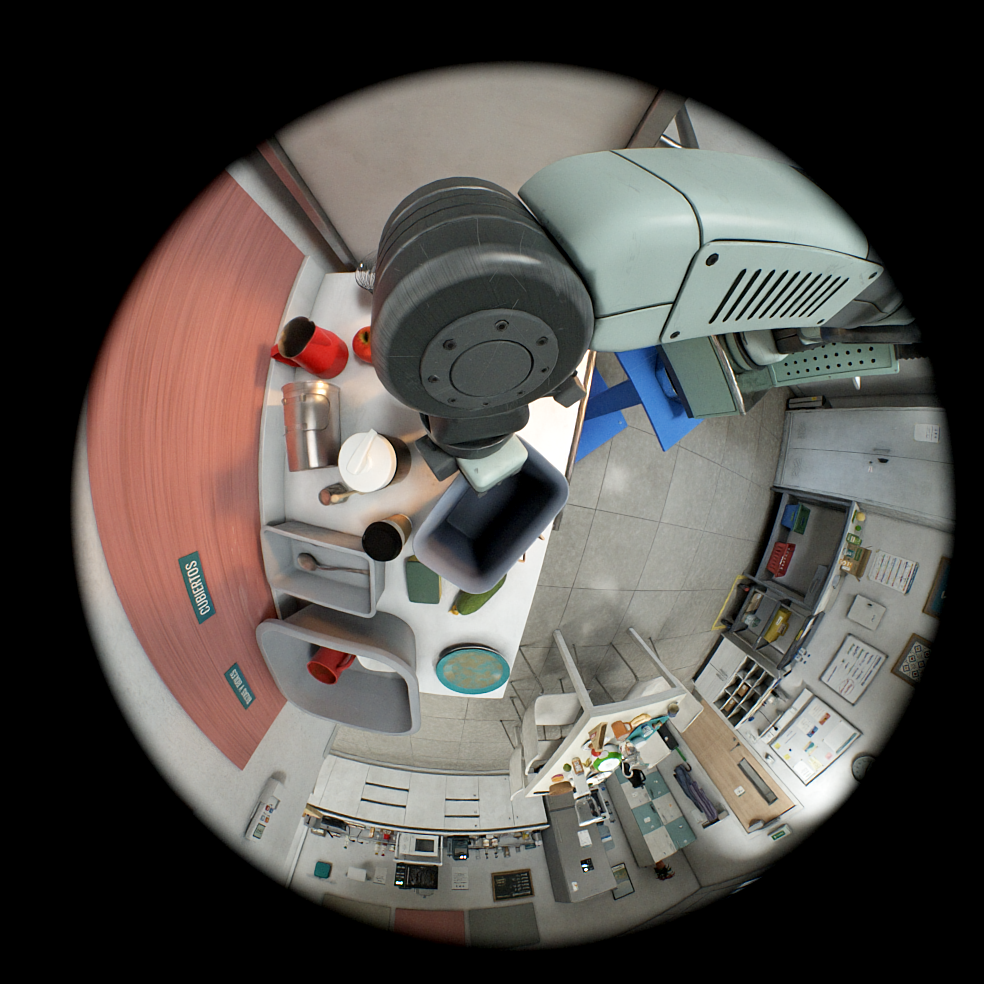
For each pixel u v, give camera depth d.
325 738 0.454
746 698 1.506
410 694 0.329
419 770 1.967
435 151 0.096
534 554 0.459
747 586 1.847
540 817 1.566
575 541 1.472
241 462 0.246
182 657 0.119
